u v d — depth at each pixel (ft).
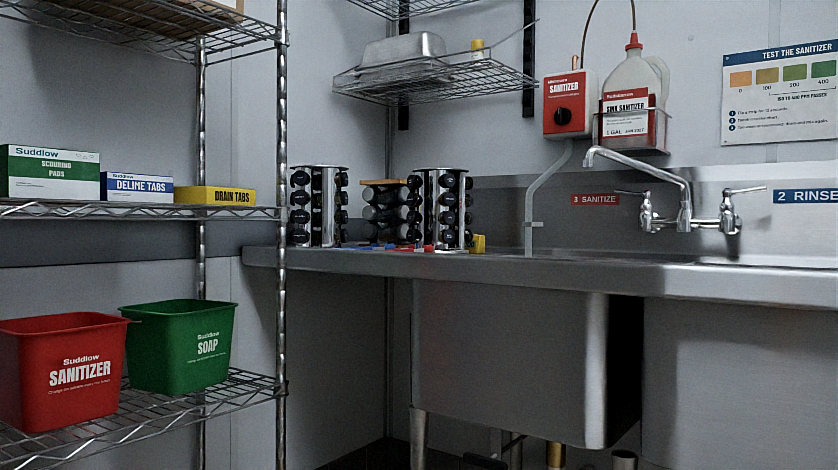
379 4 6.958
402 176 7.446
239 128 5.678
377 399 7.496
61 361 3.477
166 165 5.067
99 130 4.600
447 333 4.421
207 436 5.457
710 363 3.369
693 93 5.447
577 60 6.090
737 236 5.096
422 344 4.560
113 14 4.234
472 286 4.283
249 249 5.565
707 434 3.388
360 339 7.201
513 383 4.108
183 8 3.819
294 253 5.202
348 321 7.016
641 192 5.355
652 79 5.181
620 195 5.678
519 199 6.305
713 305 3.352
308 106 6.413
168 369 4.146
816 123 4.882
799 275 3.005
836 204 4.683
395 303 7.541
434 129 7.149
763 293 3.097
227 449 5.642
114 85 4.689
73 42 4.431
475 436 6.872
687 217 5.084
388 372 7.625
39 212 4.265
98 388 3.672
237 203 4.367
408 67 6.232
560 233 6.040
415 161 7.323
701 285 3.272
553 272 3.782
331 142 6.716
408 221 5.897
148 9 4.128
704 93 5.393
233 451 5.689
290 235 5.820
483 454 6.812
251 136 5.797
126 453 4.831
